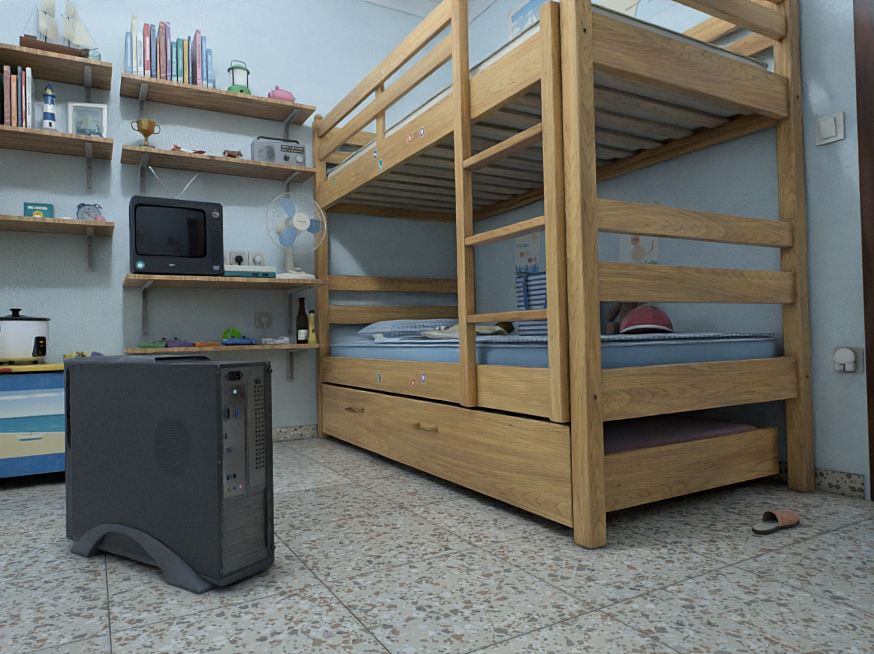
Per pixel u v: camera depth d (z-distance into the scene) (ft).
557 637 3.380
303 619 3.668
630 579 4.148
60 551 4.976
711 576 4.167
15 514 6.100
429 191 10.034
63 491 7.011
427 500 6.265
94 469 4.879
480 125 6.797
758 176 6.854
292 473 7.675
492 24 11.328
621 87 5.949
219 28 9.830
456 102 6.192
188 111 9.558
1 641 3.481
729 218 5.769
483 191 10.073
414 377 7.337
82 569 4.566
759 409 6.875
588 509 4.730
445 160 8.136
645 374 5.136
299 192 10.423
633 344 5.312
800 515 5.475
